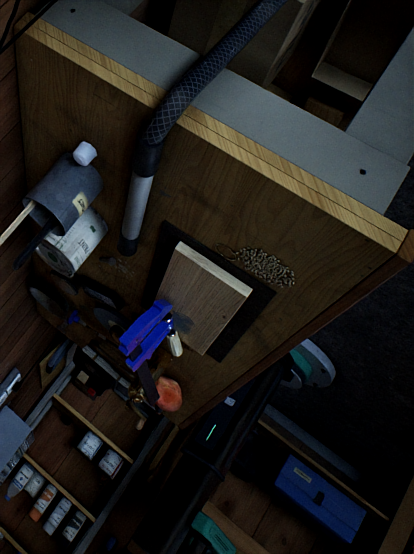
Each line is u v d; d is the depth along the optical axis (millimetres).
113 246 1334
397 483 3433
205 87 890
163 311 1254
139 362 1286
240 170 837
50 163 1252
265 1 912
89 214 1257
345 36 1373
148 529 2742
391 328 2451
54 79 1004
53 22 974
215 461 2787
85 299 1753
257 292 1035
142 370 1328
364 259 791
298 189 795
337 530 3149
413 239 751
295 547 3502
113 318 1654
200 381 1573
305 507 3215
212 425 2918
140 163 922
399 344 2491
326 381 3045
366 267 800
